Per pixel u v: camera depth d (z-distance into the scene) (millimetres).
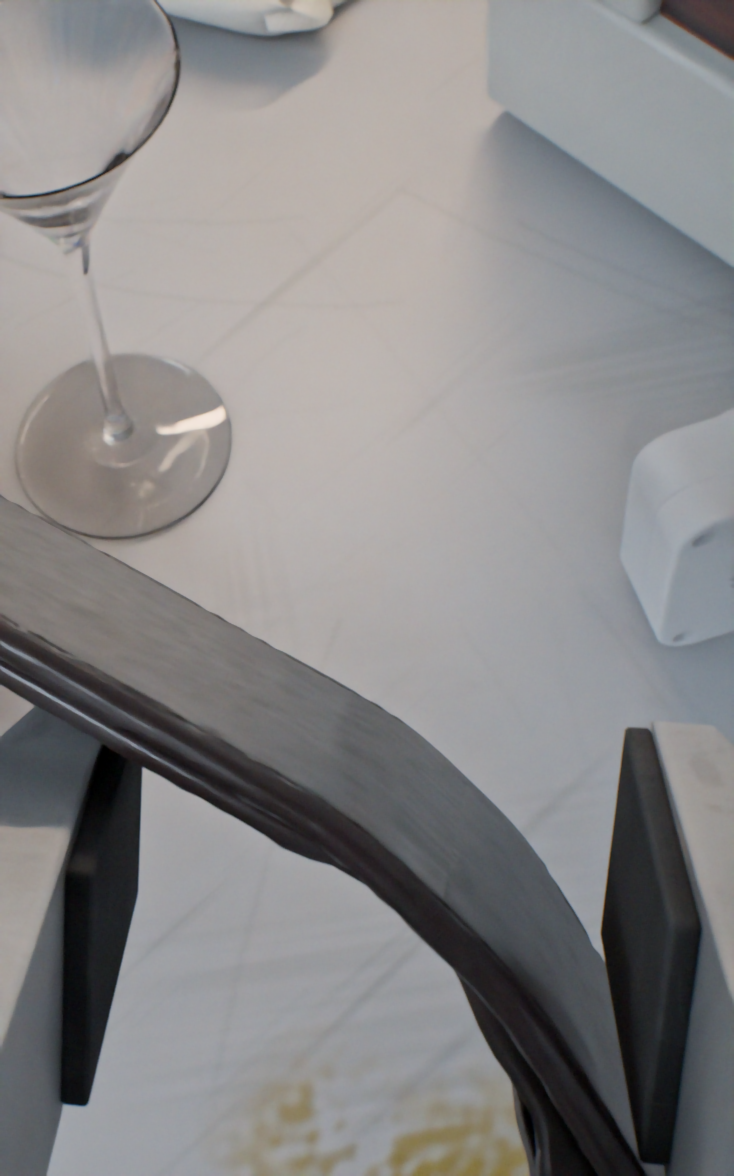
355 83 621
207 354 589
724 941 136
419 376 575
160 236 609
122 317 599
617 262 580
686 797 157
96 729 159
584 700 527
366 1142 489
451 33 623
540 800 518
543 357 571
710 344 564
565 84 564
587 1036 167
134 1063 506
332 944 510
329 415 574
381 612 546
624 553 526
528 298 580
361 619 546
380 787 177
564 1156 153
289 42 631
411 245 593
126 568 235
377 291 589
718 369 561
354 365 579
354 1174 486
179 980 513
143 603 211
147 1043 507
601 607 537
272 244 601
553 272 582
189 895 522
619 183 576
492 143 604
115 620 188
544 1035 147
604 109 558
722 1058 132
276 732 172
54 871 144
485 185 598
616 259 580
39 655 153
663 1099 146
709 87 518
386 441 568
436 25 625
